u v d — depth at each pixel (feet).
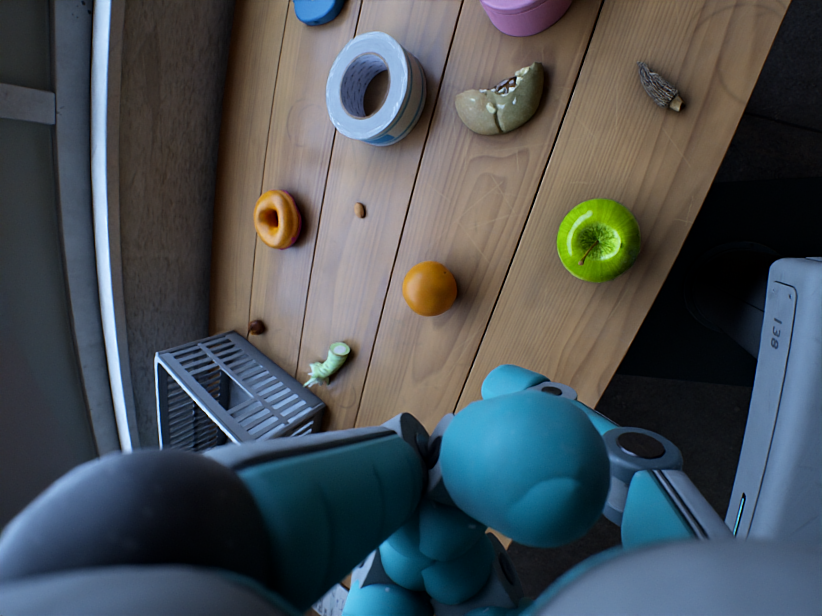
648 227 1.055
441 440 0.245
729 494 3.161
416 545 0.236
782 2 0.761
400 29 1.332
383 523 0.167
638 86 0.985
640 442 0.297
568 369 1.276
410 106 1.283
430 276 1.279
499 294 1.373
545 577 4.473
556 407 0.168
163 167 1.913
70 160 1.605
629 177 1.053
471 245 1.375
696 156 0.949
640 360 2.549
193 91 1.873
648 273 1.081
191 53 1.769
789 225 1.926
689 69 0.907
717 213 2.123
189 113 1.909
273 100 1.774
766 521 0.757
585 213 0.955
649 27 0.932
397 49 1.196
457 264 1.422
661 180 1.010
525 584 4.667
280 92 1.730
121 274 1.861
